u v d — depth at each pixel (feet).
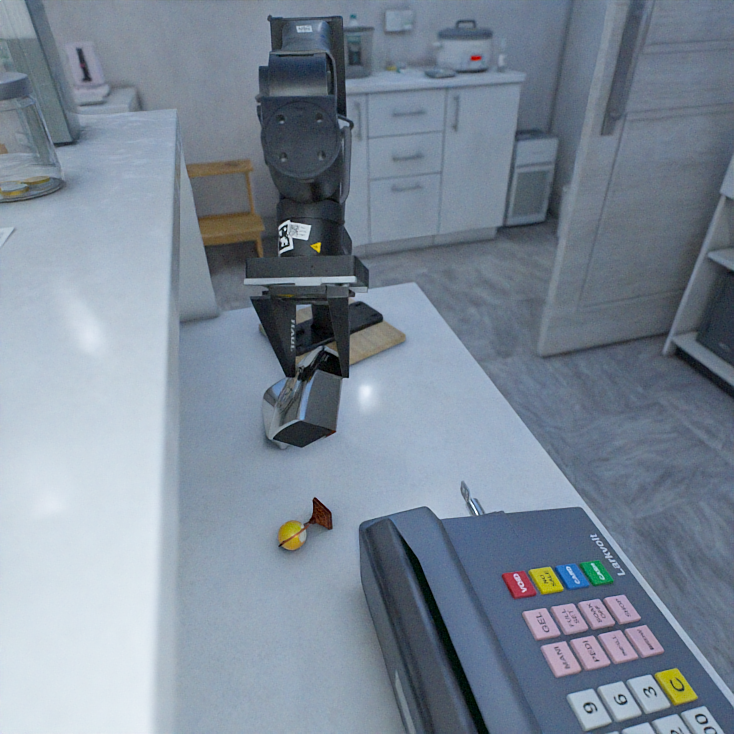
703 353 6.583
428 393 2.652
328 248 1.532
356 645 1.659
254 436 2.425
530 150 9.929
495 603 1.507
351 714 1.504
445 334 3.085
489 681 1.249
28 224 1.401
